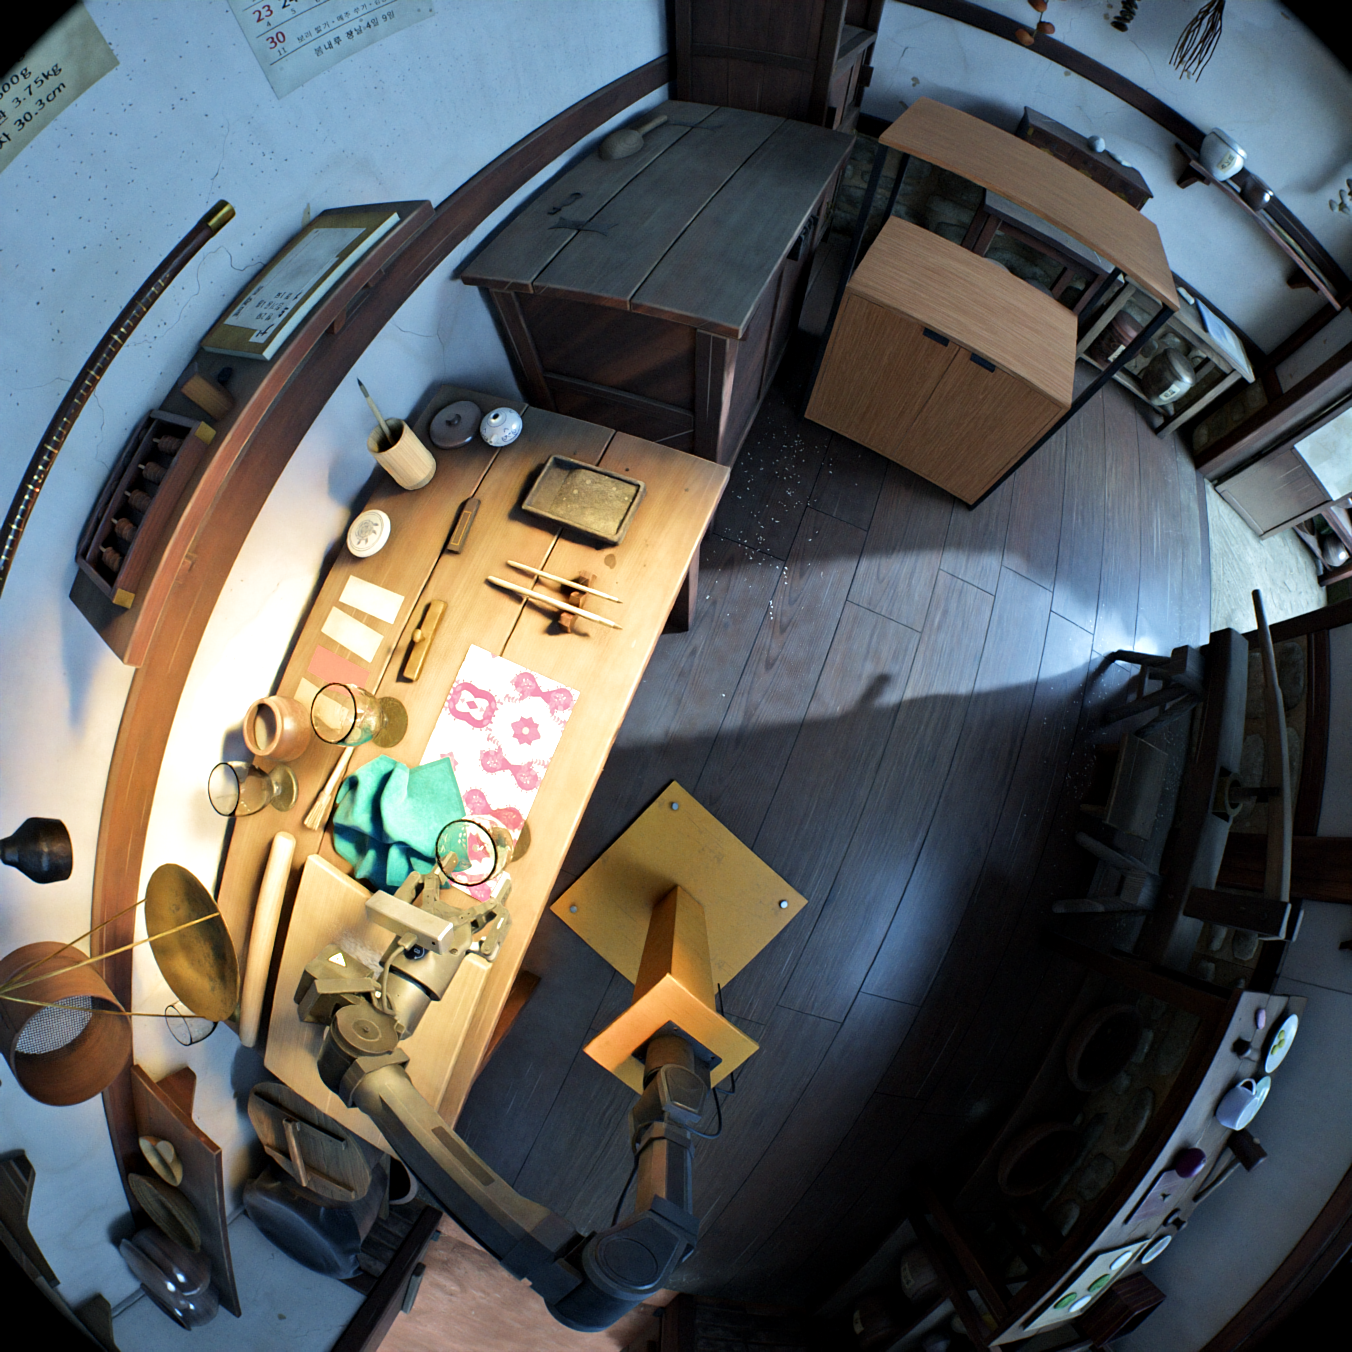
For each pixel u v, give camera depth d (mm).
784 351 1379
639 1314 957
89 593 304
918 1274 772
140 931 467
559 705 669
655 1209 259
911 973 1255
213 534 492
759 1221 1080
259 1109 642
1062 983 1218
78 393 132
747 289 637
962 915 1283
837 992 1253
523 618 693
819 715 1399
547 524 719
